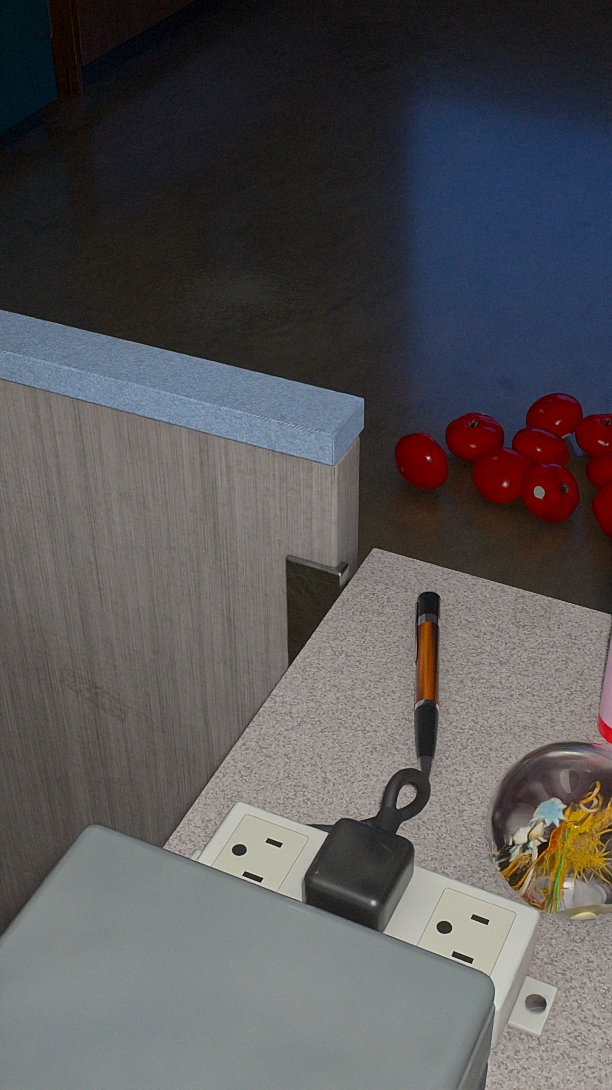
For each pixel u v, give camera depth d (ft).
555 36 13.648
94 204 10.739
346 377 8.712
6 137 11.619
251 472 2.476
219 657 2.807
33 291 9.643
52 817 3.437
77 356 2.538
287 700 2.302
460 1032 1.307
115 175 11.161
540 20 14.029
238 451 2.461
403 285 9.654
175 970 1.362
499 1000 1.744
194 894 1.433
